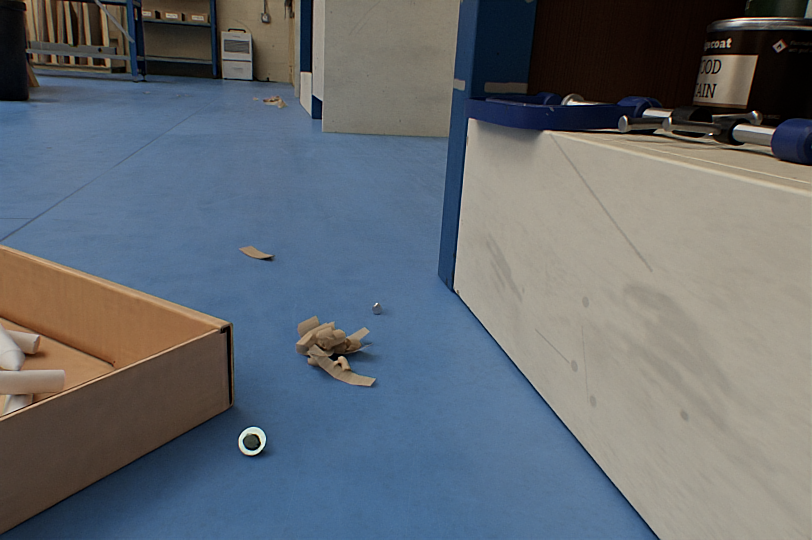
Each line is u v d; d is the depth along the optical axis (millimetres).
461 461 343
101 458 308
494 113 447
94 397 295
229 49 7266
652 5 591
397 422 377
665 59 609
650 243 292
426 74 2068
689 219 265
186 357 340
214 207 902
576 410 362
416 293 600
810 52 370
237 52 7292
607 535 294
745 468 235
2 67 2398
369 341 487
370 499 308
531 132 423
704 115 362
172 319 381
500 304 480
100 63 7272
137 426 322
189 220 820
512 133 456
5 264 467
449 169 611
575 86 600
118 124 1888
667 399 280
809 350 207
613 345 323
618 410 319
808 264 208
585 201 351
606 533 296
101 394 298
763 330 226
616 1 583
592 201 344
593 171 342
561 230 380
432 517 298
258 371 429
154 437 334
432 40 2039
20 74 2464
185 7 7309
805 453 209
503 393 420
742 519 237
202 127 1961
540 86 593
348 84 2029
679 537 273
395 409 391
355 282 621
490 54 545
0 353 356
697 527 262
